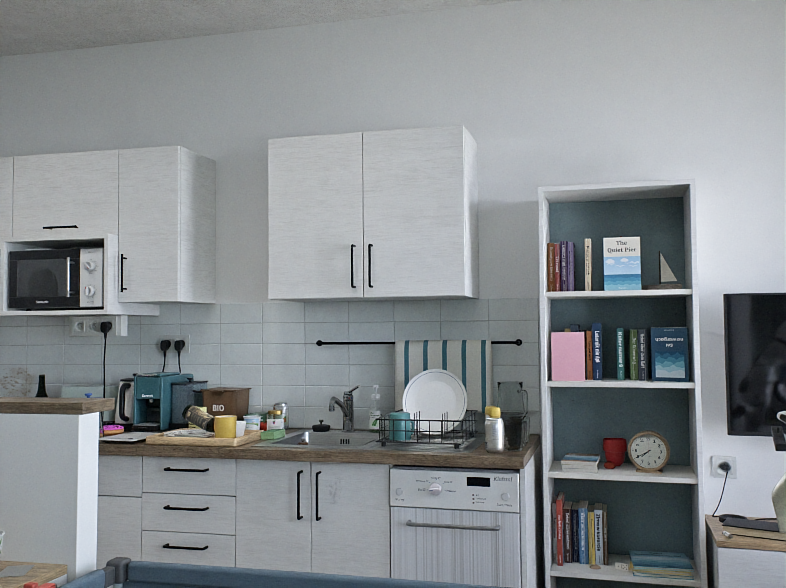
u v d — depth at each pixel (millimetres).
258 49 3679
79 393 3628
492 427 2778
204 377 3670
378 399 3361
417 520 2796
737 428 2982
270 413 3342
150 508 3072
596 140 3272
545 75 3336
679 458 3130
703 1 3190
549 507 3001
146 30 3686
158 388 3400
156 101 3803
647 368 3175
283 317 3583
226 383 3640
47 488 2023
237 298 3652
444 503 2770
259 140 3658
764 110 3115
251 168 3662
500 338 3330
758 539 2736
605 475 2925
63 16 3528
